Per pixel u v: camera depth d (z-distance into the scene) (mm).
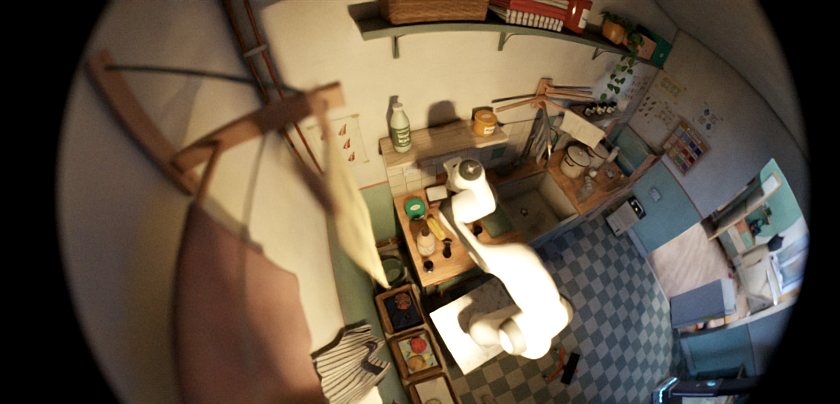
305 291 596
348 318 113
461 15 467
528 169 1559
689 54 793
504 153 1453
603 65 1023
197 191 157
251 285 206
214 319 117
